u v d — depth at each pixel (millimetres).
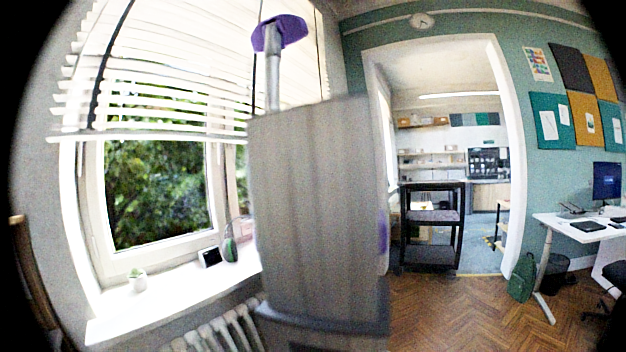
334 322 276
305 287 290
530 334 475
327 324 272
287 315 299
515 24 727
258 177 294
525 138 1022
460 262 1809
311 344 279
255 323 652
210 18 478
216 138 586
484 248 1959
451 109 4046
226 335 478
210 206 849
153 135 381
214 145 830
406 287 1601
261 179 292
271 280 310
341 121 248
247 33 654
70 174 203
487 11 867
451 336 840
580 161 618
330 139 255
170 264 615
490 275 1348
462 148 4050
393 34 1532
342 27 1816
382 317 273
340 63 1783
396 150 5035
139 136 348
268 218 296
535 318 561
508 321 707
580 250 604
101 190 365
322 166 262
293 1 924
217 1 467
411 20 1372
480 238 2310
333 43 1652
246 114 754
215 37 514
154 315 300
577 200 672
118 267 382
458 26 1134
